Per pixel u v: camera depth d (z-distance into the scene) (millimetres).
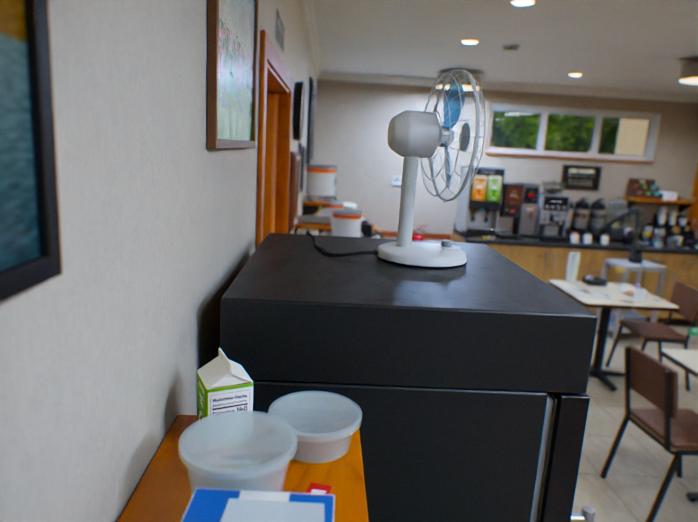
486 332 823
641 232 6685
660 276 5582
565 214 6082
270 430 709
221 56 876
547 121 6462
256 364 823
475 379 839
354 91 6240
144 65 548
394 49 4551
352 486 602
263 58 1387
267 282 904
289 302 805
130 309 543
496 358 833
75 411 431
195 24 739
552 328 825
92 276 450
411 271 1048
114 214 490
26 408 358
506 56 4576
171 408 714
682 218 6547
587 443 3577
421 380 836
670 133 6447
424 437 856
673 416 2708
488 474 873
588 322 825
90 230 442
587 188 6543
